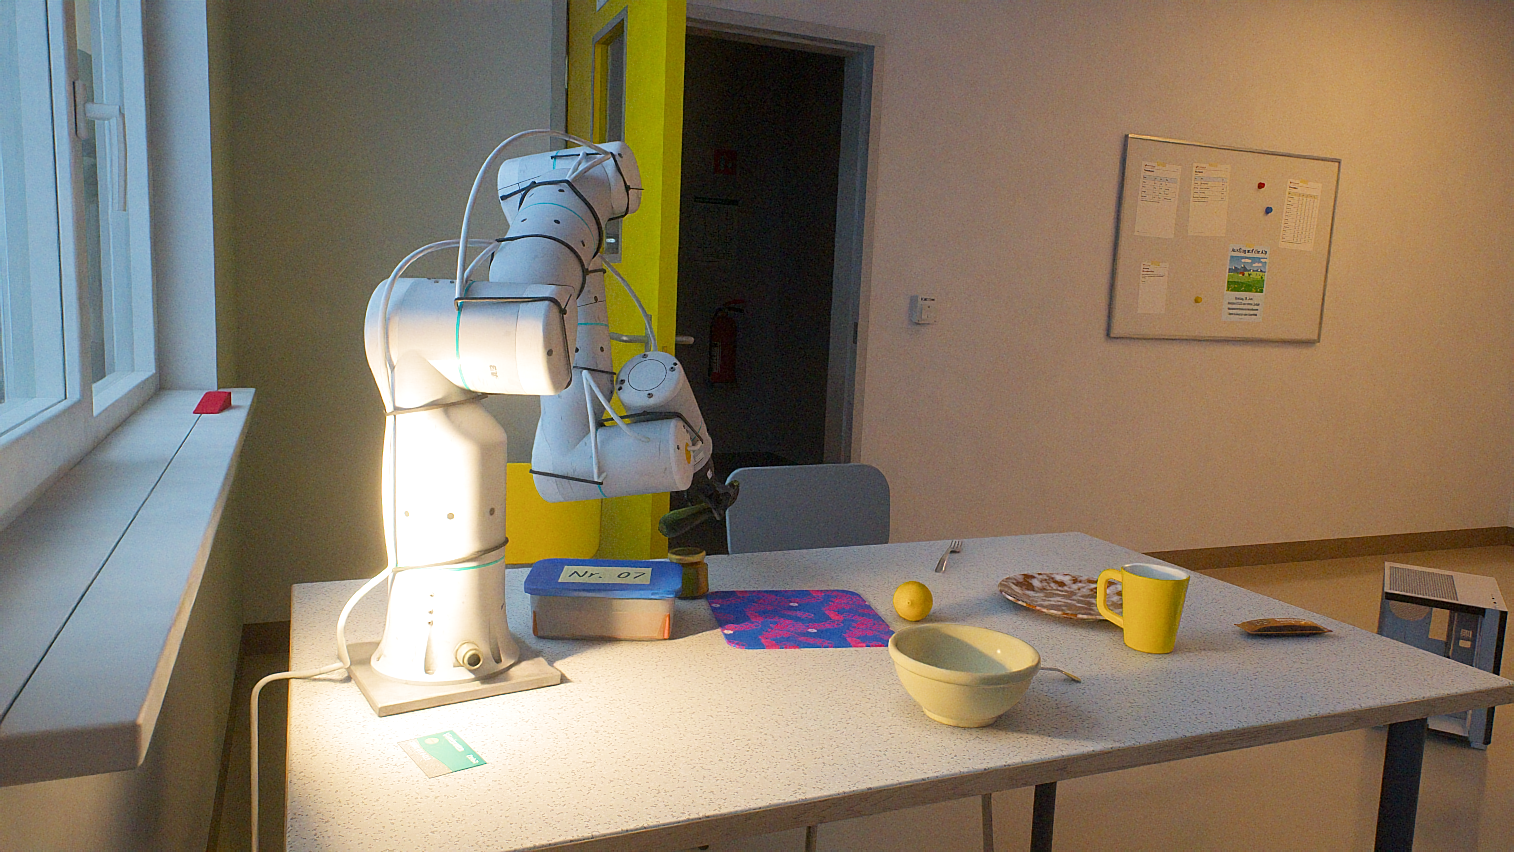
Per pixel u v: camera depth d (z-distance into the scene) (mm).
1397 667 1346
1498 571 4997
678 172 2377
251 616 3191
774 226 6721
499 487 1141
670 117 2353
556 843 836
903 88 3827
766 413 6878
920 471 4083
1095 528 4475
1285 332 4741
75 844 841
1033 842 2009
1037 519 4344
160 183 2173
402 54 3146
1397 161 4890
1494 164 5154
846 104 3939
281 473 3170
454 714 1068
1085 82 4142
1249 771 2717
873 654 1296
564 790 920
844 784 954
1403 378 5112
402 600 1118
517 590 1494
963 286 4046
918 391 4030
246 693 2921
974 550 1849
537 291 1094
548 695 1125
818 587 1575
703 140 6455
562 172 1315
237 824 2245
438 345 1077
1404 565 3326
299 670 1167
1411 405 5161
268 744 2619
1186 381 4566
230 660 2629
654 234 2423
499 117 3280
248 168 3027
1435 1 4841
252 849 1162
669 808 896
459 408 1111
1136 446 4504
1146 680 1253
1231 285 4573
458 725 1042
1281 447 4850
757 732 1055
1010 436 4232
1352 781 2693
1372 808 2554
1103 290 4319
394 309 1082
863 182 3826
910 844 2275
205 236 2217
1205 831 2398
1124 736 1089
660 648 1283
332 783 917
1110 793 2556
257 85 3008
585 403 1421
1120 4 4157
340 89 3093
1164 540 4641
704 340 6635
